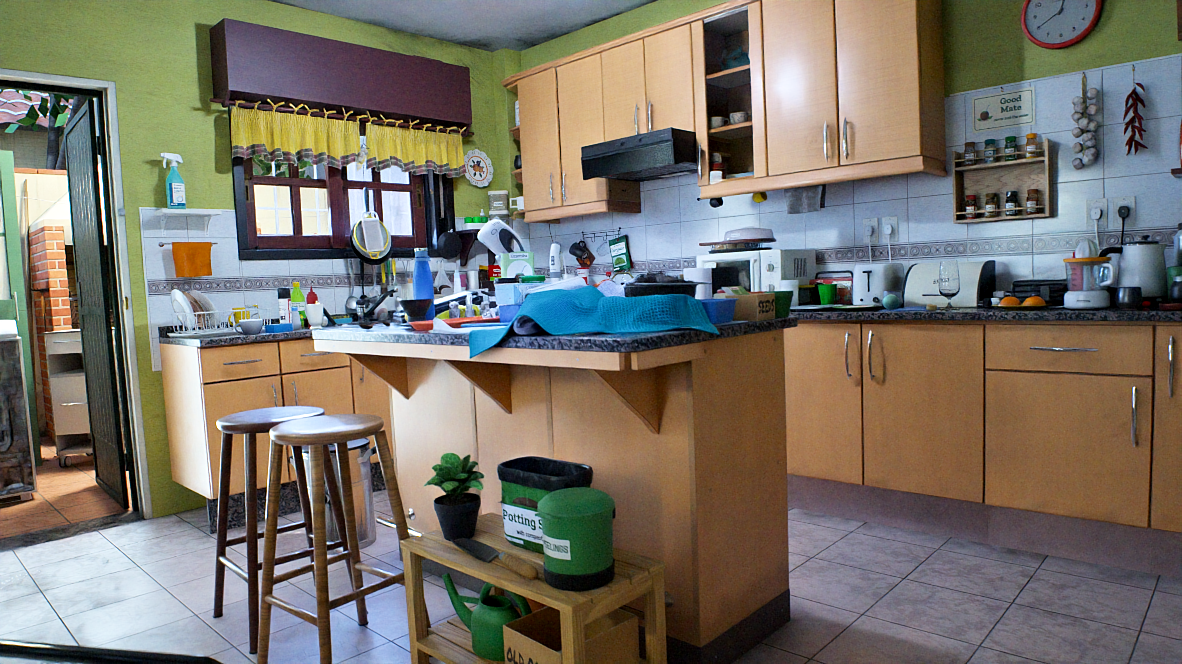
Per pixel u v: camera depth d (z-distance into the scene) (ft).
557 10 13.740
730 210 12.769
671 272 13.770
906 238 10.742
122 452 11.736
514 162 15.301
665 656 5.576
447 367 8.128
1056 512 8.012
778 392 6.845
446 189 15.177
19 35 9.929
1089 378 7.692
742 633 6.468
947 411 8.752
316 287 13.231
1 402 12.354
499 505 7.705
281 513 11.232
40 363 18.741
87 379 13.406
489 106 16.016
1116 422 7.550
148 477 11.310
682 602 6.120
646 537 6.333
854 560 8.499
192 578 8.812
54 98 23.158
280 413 7.549
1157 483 7.334
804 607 7.366
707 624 6.091
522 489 5.846
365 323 13.414
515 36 15.091
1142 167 8.676
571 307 6.328
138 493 11.321
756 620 6.635
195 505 11.813
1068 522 8.119
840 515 10.048
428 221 15.213
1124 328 7.432
